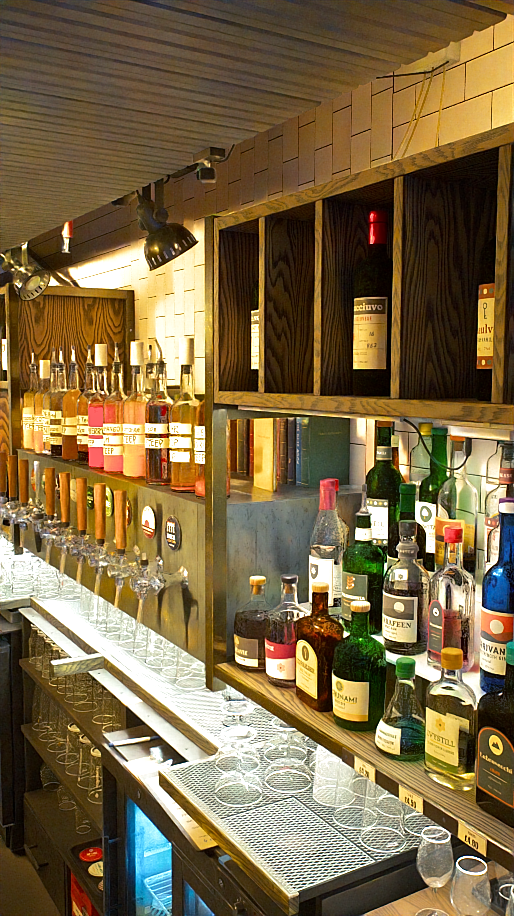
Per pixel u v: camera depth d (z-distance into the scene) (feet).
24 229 8.139
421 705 4.790
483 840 3.683
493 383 3.543
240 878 5.081
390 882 4.838
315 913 4.743
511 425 3.628
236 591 6.041
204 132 4.844
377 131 6.541
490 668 4.405
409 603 4.988
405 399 4.036
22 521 8.749
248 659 5.662
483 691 4.487
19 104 4.313
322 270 4.565
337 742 4.635
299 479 6.898
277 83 3.987
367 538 5.432
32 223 7.789
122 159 5.428
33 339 10.233
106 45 3.529
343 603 5.479
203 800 5.421
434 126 6.005
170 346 9.909
